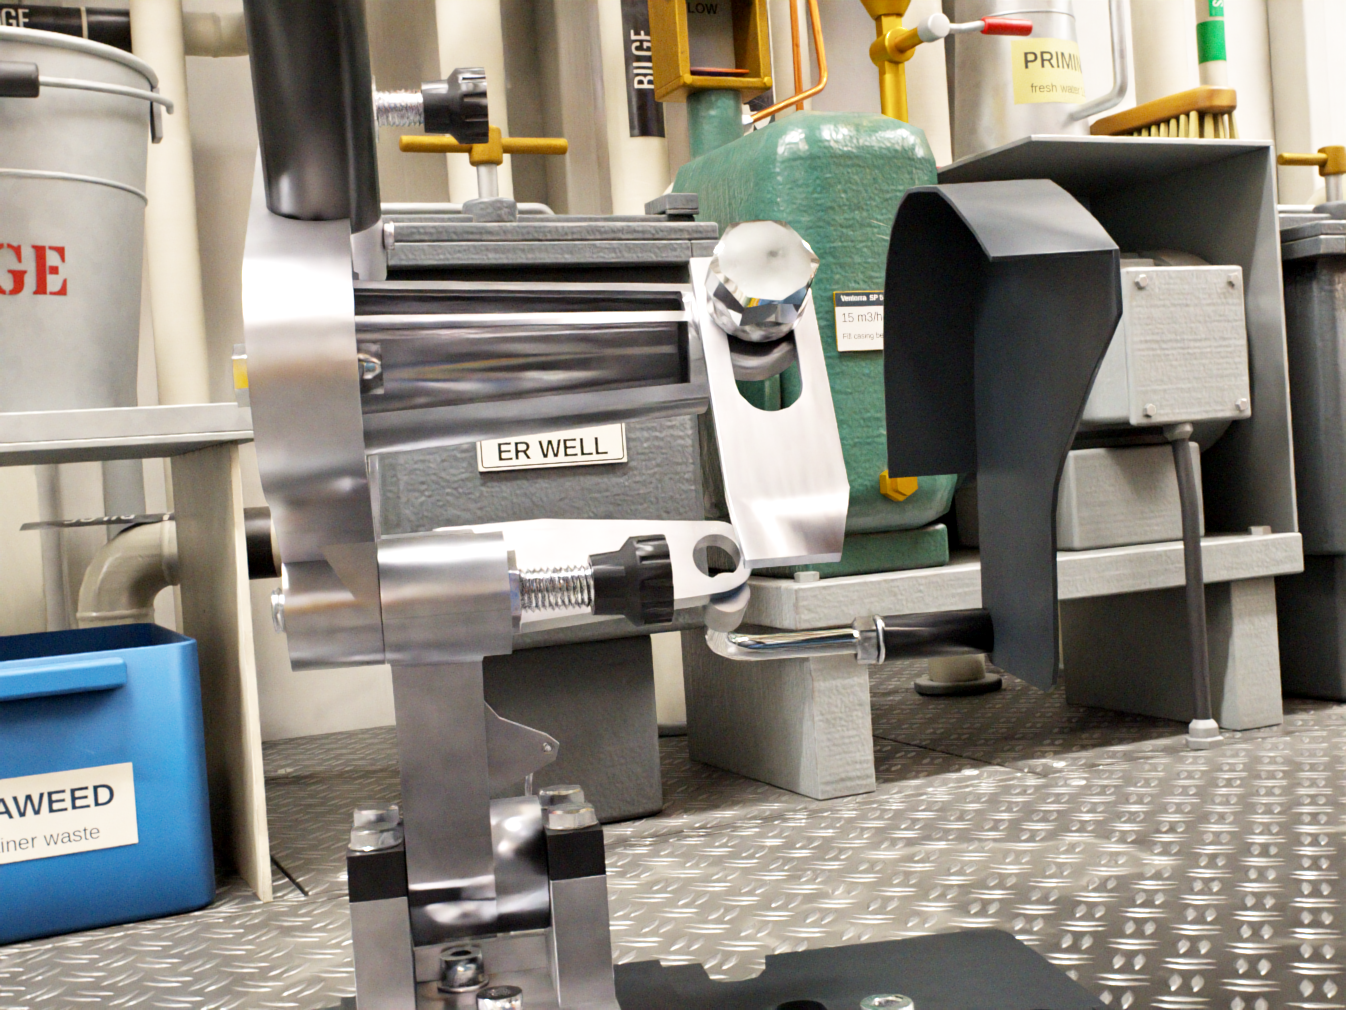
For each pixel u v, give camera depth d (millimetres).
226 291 1738
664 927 928
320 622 567
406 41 1820
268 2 498
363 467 512
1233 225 1468
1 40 1010
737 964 849
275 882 1102
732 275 507
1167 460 1415
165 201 1528
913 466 724
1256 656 1415
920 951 733
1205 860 991
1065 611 1614
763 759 1322
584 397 530
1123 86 1359
